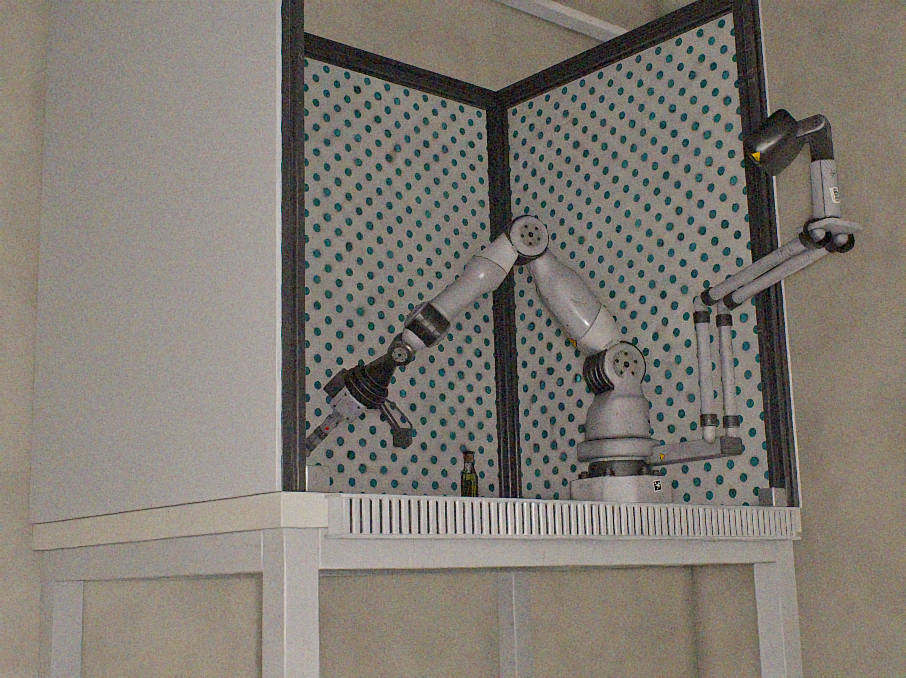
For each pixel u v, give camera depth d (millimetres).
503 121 2385
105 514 1538
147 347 1489
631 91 2160
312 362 2038
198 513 1369
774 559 1776
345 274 2113
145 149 1550
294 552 1262
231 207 1376
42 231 1764
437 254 2256
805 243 1559
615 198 2161
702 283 1999
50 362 1695
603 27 2129
